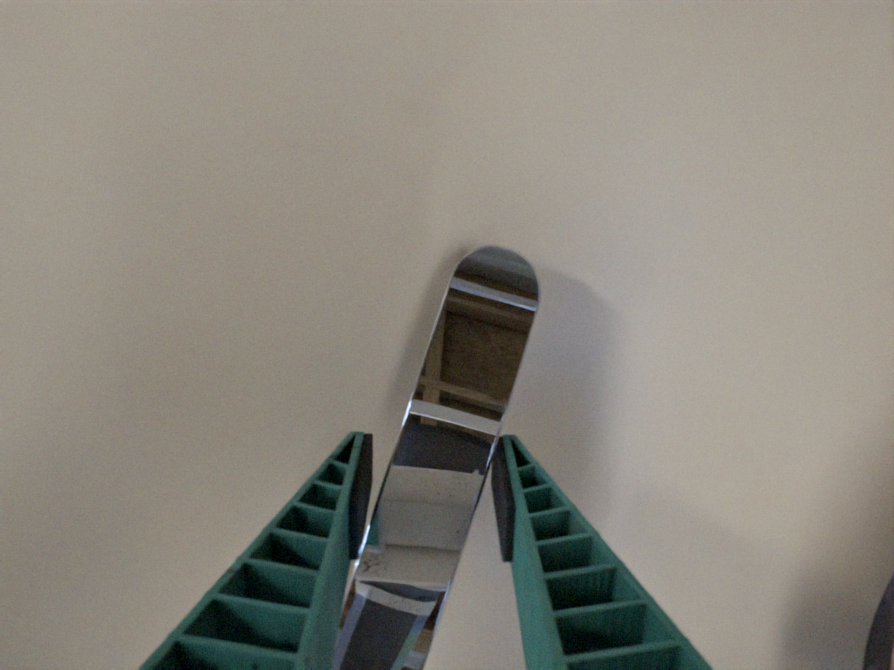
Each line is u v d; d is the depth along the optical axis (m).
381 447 0.186
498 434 0.162
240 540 0.187
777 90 0.182
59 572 0.187
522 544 0.131
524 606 0.127
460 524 0.160
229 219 0.182
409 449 0.161
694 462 0.187
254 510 0.187
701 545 0.189
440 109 0.182
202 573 0.187
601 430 0.187
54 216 0.182
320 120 0.181
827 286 0.185
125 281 0.183
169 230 0.182
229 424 0.185
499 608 0.189
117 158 0.181
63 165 0.181
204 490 0.186
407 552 0.160
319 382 0.185
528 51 0.181
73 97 0.180
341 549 0.131
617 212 0.184
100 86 0.180
